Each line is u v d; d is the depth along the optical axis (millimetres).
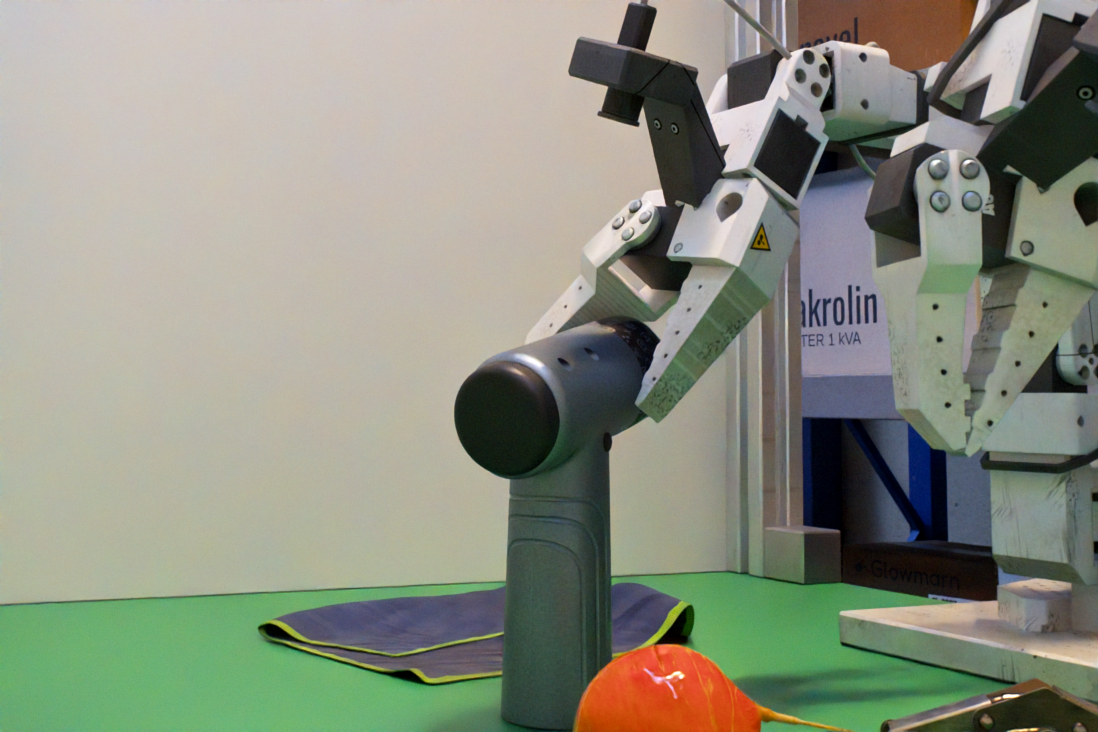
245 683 550
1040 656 567
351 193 867
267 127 844
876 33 1901
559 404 471
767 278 521
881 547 1972
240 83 839
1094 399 614
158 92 814
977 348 423
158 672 569
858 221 1886
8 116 772
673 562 954
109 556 773
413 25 900
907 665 621
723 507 979
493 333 905
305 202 851
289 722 484
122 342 789
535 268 925
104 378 782
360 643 635
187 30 826
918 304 407
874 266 439
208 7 834
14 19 779
